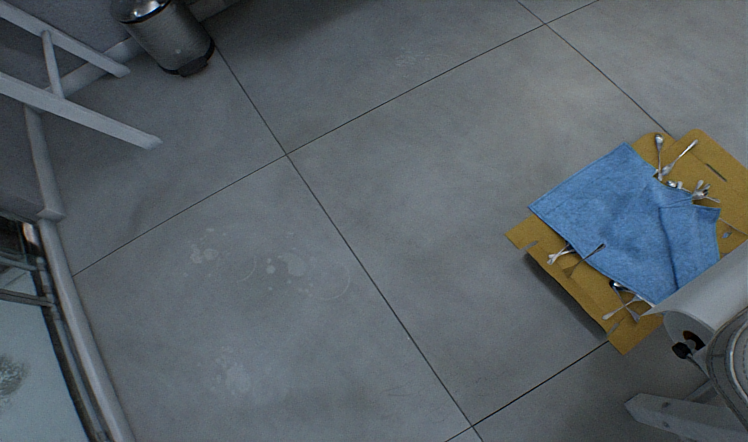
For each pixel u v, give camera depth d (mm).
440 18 1279
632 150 1045
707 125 1087
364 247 1049
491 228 1039
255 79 1257
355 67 1239
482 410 903
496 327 959
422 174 1103
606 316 914
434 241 1039
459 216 1056
